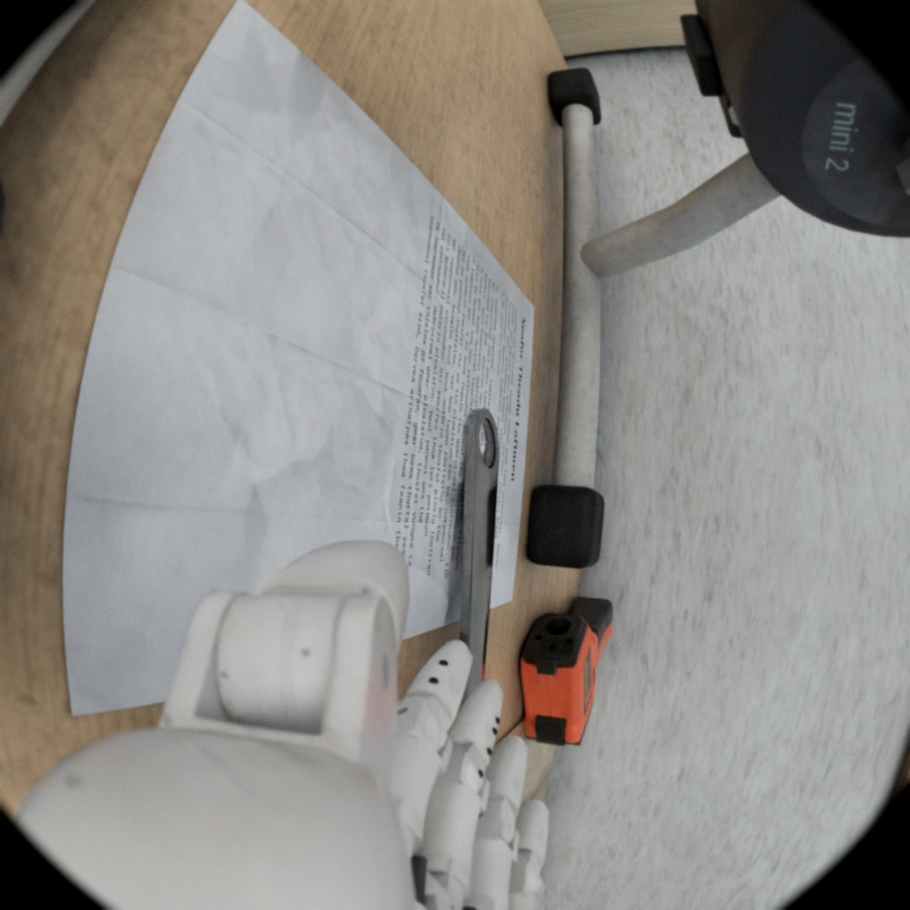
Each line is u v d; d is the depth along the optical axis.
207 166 0.097
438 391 0.203
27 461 0.067
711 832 0.358
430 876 0.065
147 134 0.081
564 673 0.292
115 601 0.083
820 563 0.379
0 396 0.062
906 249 0.362
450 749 0.104
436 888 0.063
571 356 0.324
